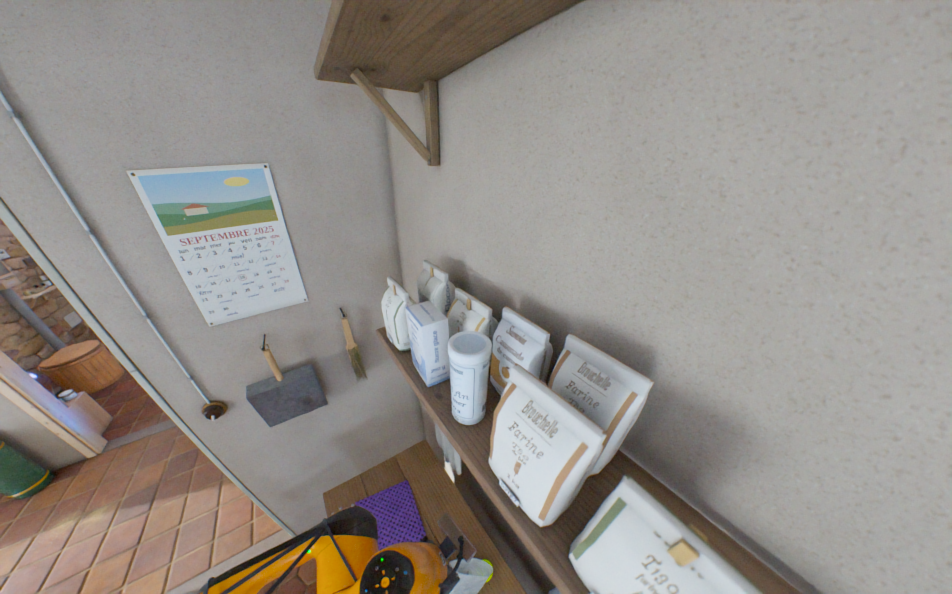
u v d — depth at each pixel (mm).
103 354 2245
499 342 416
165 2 413
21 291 2081
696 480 286
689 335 259
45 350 2149
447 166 550
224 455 866
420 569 307
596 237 322
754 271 200
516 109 358
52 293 2389
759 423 221
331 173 730
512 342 395
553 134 324
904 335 139
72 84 390
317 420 1053
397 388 1254
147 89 449
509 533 869
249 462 938
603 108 263
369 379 1132
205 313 673
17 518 1246
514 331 401
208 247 621
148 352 627
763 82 161
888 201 132
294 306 823
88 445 1589
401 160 736
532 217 401
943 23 100
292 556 331
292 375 838
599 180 295
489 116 406
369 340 1052
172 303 620
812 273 170
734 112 180
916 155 119
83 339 2615
